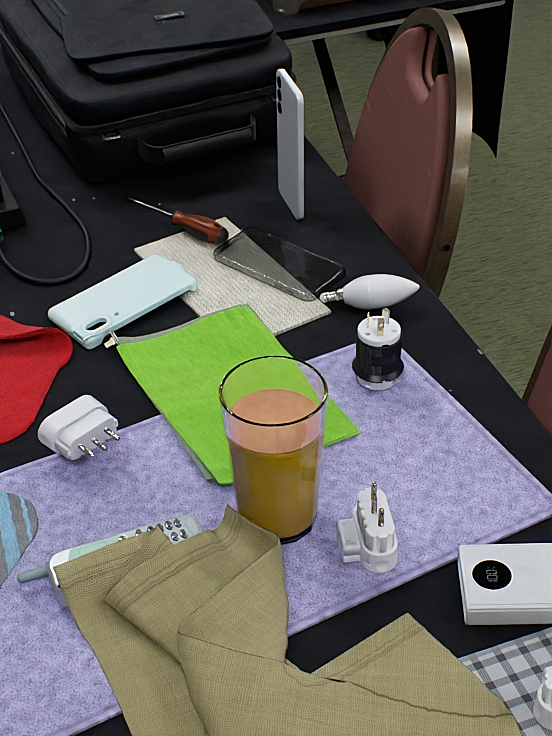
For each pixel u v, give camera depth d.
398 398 1.203
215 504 1.097
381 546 1.015
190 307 1.330
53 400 1.218
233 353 1.259
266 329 1.286
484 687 0.941
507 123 3.161
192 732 0.917
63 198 1.511
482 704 0.929
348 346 1.268
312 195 1.504
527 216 2.820
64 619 1.000
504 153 3.043
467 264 2.677
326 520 1.079
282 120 1.429
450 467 1.127
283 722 0.894
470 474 1.120
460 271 2.657
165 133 1.511
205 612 0.971
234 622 0.974
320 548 1.054
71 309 1.309
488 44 2.103
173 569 1.001
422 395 1.206
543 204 2.858
